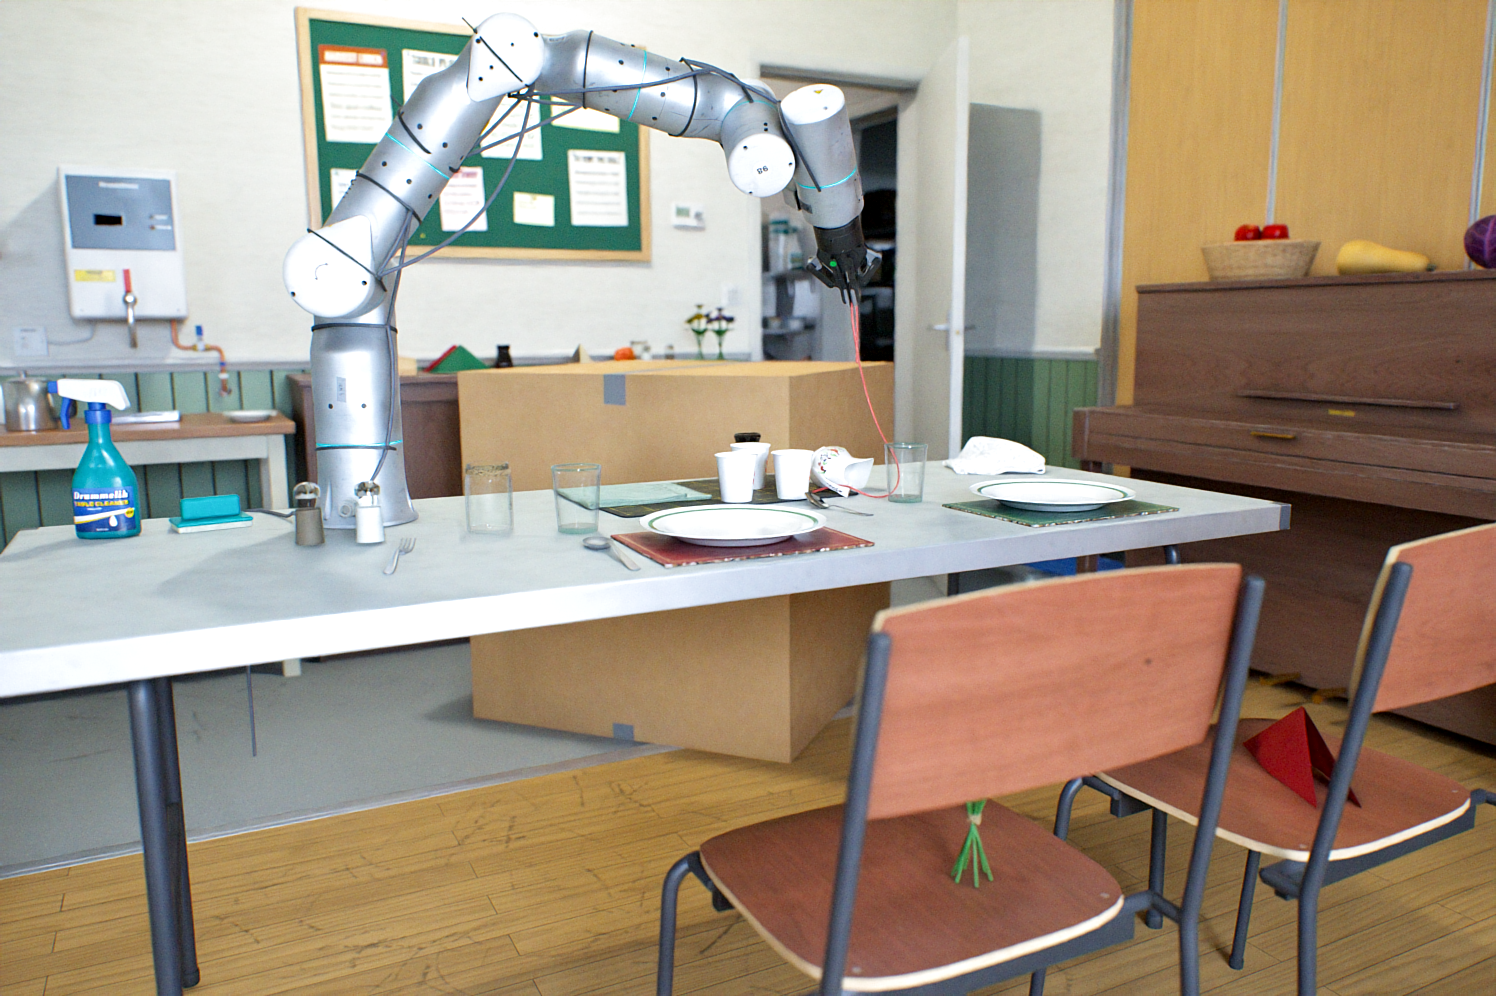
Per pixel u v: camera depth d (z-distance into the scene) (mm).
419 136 1529
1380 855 1325
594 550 1479
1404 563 1080
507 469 1603
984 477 2155
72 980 1791
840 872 899
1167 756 1528
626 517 1722
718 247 4375
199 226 3548
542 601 1260
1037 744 961
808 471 1877
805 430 2627
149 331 3524
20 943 1899
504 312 4027
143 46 3414
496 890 2069
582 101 1655
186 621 1134
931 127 4429
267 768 2645
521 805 2434
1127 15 3944
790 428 2534
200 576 1338
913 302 4906
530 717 2913
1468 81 2948
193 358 3569
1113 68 3986
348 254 1530
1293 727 1452
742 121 1663
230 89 3536
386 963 1834
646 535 1555
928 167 4501
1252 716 2958
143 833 1175
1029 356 4467
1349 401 2843
